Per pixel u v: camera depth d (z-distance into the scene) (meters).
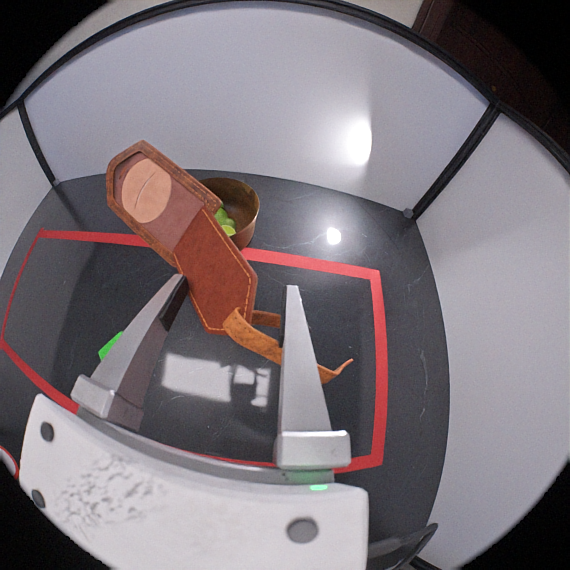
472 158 0.348
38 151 0.258
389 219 0.619
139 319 0.076
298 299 0.099
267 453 0.286
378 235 0.569
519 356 0.208
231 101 0.371
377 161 0.502
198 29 0.163
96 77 0.170
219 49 0.229
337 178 0.586
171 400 0.297
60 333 0.276
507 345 0.249
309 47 0.232
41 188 0.382
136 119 0.364
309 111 0.395
